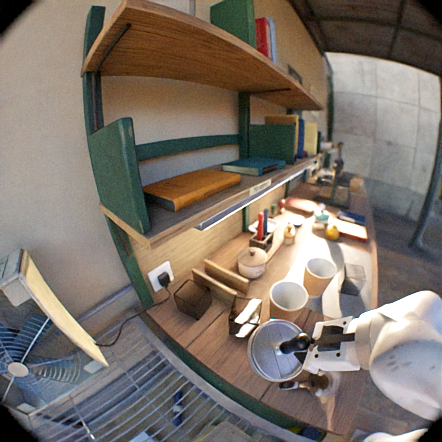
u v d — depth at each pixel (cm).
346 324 18.4
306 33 115.6
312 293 50.6
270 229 92.1
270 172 52.2
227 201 33.5
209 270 62.5
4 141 15.5
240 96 62.9
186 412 50.2
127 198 21.2
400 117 209.4
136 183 20.0
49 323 21.3
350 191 148.0
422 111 170.5
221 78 43.7
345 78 246.1
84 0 12.2
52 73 18.4
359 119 268.6
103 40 13.6
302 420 20.6
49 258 29.6
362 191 149.1
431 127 169.6
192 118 54.2
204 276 55.0
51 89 20.0
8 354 9.9
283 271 64.9
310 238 83.1
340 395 23.5
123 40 15.5
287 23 82.7
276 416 35.3
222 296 52.6
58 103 22.8
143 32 15.0
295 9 83.0
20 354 13.1
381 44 97.2
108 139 19.4
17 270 14.6
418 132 194.6
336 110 290.8
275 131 61.8
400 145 232.2
